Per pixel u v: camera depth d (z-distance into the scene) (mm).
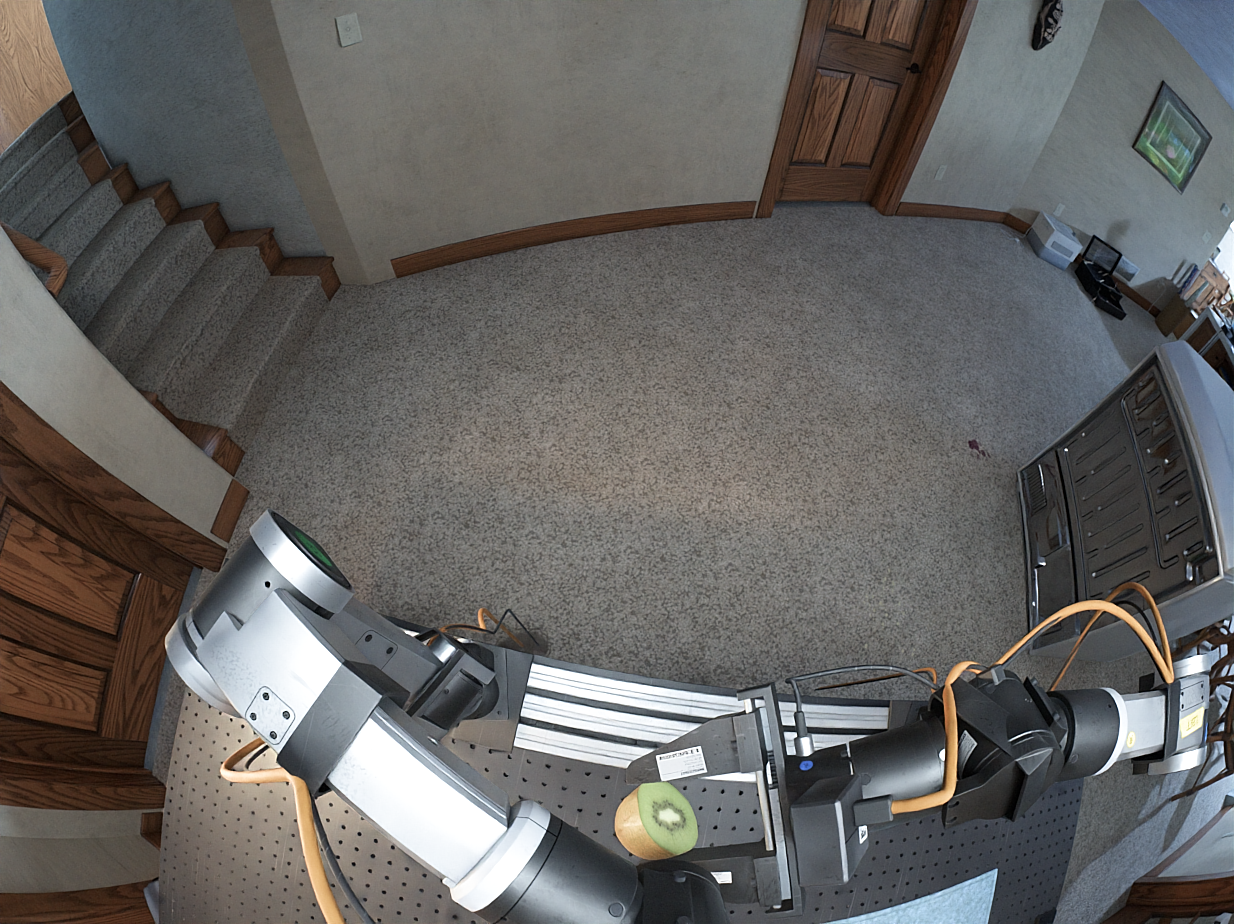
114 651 946
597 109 1541
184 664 162
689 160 1837
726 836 499
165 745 1046
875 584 1362
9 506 590
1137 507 831
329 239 1729
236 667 160
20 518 627
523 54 1275
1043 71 1315
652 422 1623
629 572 1391
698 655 1280
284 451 1566
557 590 1366
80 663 800
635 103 1547
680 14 1229
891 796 152
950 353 1825
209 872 412
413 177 1584
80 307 1154
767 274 1989
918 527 1447
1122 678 1092
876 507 1483
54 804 490
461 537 1434
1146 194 1562
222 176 1416
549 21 1183
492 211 1837
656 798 252
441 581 1371
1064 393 1763
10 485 589
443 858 146
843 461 1562
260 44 925
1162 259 1860
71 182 1093
